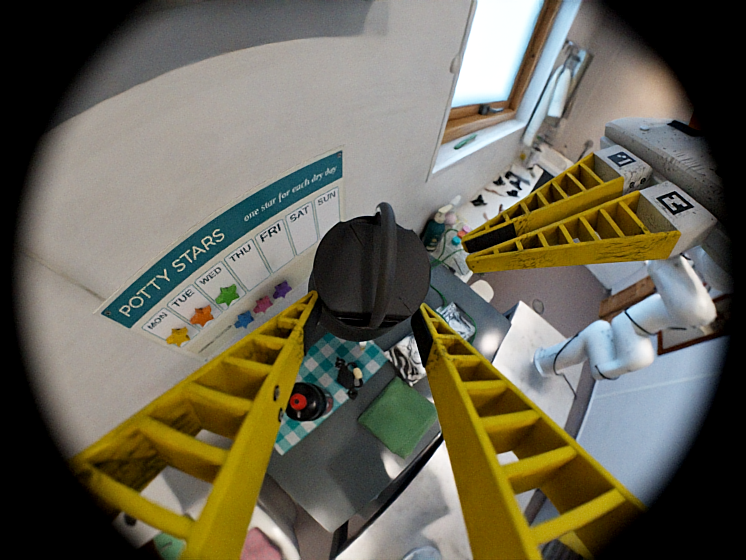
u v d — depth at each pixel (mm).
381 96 253
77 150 67
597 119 1382
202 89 113
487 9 350
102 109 67
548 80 753
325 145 255
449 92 340
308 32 131
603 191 84
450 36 229
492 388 54
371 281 92
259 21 100
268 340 63
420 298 93
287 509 733
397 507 442
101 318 138
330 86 195
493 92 741
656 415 573
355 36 161
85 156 73
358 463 441
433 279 725
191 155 144
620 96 1073
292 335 68
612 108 1198
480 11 346
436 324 92
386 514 429
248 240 260
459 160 603
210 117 134
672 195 52
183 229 181
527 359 696
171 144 123
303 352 78
